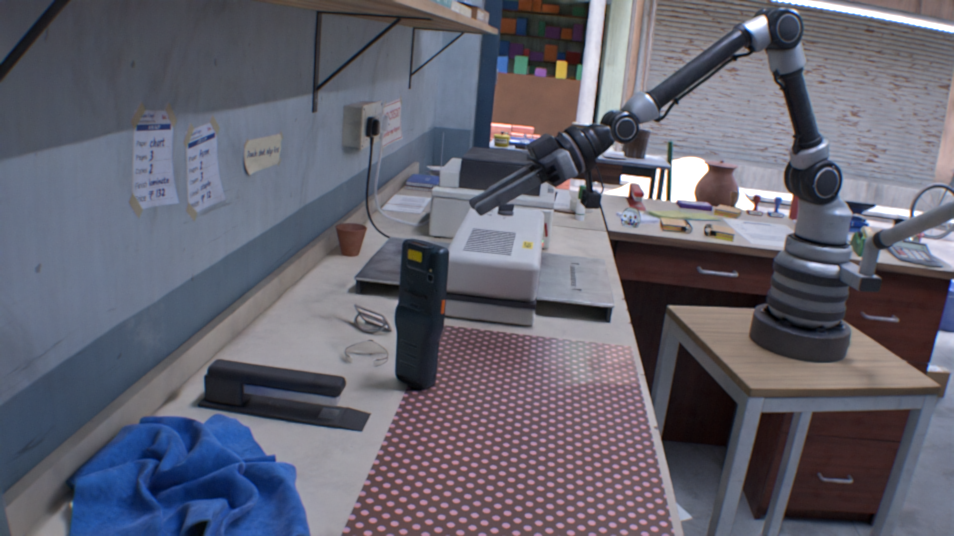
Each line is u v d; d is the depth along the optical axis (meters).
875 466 2.150
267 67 1.134
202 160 0.951
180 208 0.906
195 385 0.927
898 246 2.081
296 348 1.072
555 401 0.982
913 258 1.968
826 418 2.120
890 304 2.007
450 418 0.912
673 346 1.437
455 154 2.950
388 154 2.118
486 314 1.236
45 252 0.640
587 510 0.746
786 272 1.222
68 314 0.687
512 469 0.811
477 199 1.074
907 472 1.190
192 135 0.913
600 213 2.195
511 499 0.755
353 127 1.604
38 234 0.626
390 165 2.164
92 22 0.663
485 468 0.808
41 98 0.605
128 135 0.762
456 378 1.024
